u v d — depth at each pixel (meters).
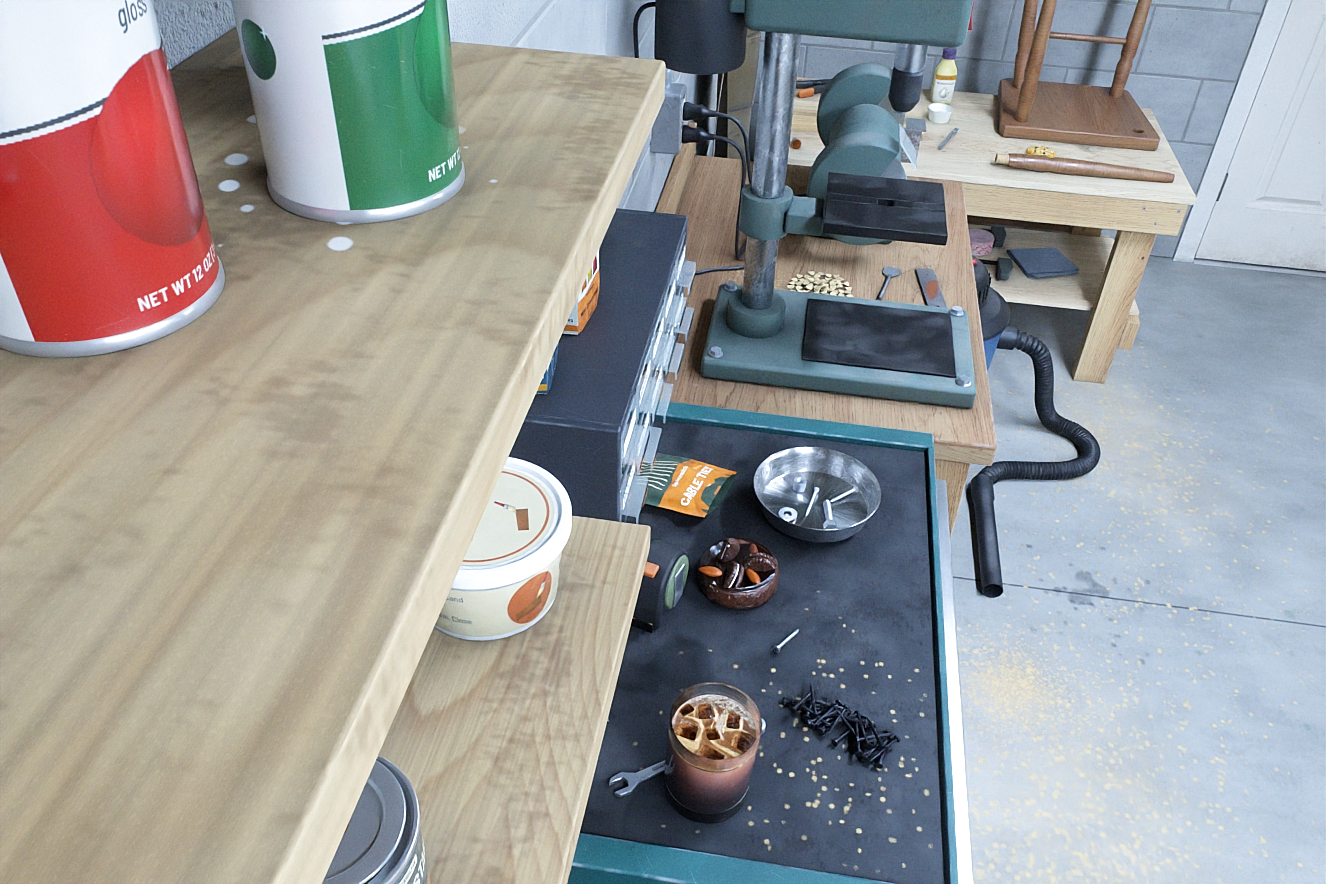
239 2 0.315
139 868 0.174
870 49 3.431
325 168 0.337
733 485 1.334
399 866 0.393
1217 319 3.395
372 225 0.347
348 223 0.347
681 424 1.427
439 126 0.347
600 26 1.292
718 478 1.303
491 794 0.505
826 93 2.077
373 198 0.344
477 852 0.481
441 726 0.533
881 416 1.587
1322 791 2.049
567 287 0.332
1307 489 2.753
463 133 0.407
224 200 0.357
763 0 1.349
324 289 0.315
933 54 3.411
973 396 1.590
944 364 1.630
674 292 1.079
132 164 0.267
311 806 0.184
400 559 0.230
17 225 0.261
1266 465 2.824
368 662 0.208
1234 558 2.543
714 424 1.428
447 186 0.361
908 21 1.337
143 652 0.208
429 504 0.244
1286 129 3.392
